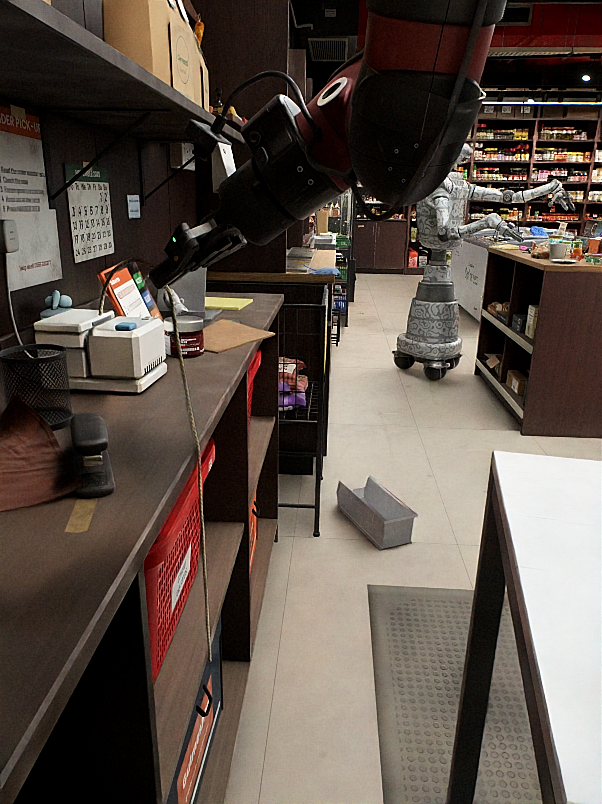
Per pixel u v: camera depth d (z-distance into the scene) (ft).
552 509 1.856
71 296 4.207
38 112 3.636
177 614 3.308
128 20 3.874
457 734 2.650
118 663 1.987
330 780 4.243
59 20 1.950
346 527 7.524
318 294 8.053
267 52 7.164
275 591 6.276
